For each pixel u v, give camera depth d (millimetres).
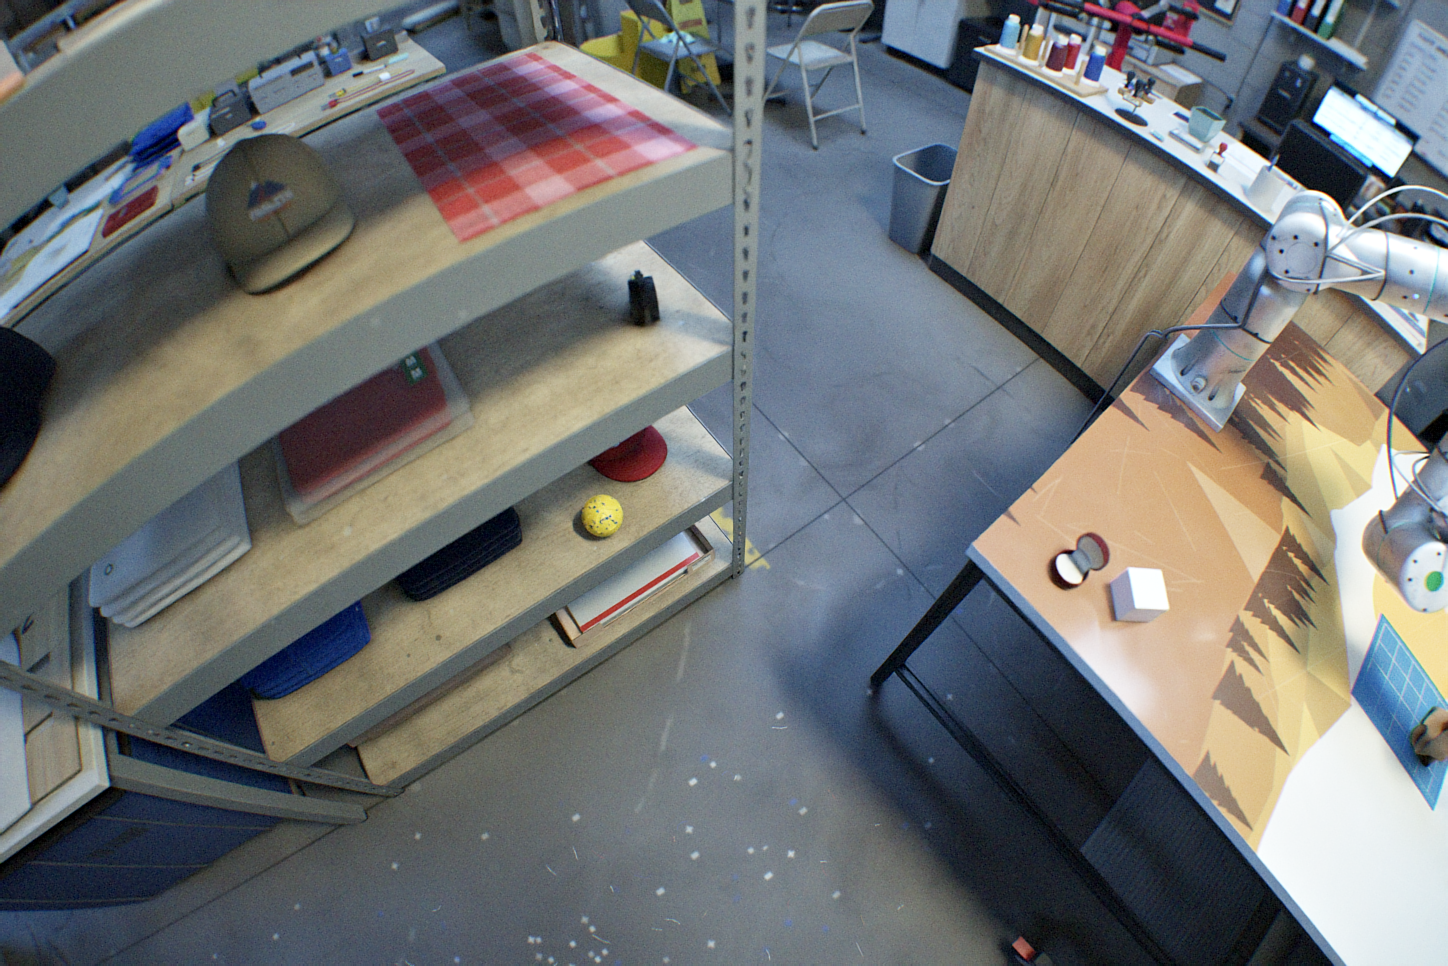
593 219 574
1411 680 632
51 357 469
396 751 1267
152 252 593
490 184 590
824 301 2233
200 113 1897
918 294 2268
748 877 1226
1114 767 1320
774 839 1273
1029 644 1517
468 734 1300
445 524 758
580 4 3259
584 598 1467
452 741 1289
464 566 1042
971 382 2020
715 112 3168
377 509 738
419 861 1210
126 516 419
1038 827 1085
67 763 491
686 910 1183
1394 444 915
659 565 1517
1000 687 1457
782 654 1520
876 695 1458
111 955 907
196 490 644
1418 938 410
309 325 477
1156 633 722
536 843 1256
